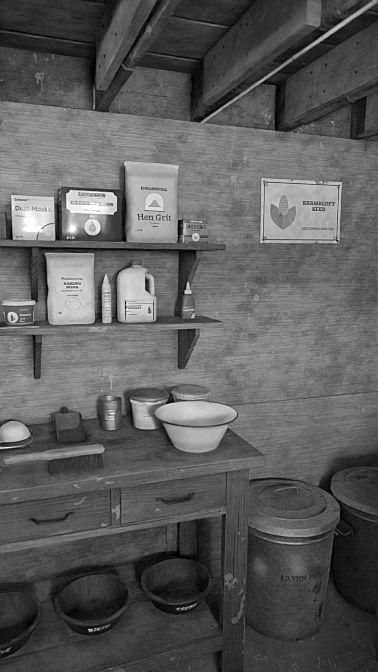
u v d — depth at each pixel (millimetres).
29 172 1853
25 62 1830
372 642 2032
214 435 1689
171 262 2089
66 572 2136
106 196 1796
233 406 2292
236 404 2307
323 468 2520
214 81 1732
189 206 2080
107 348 2051
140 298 1892
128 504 1610
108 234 1819
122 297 1879
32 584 2065
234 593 1803
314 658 1947
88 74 1910
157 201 1863
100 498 1574
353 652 1979
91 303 1852
